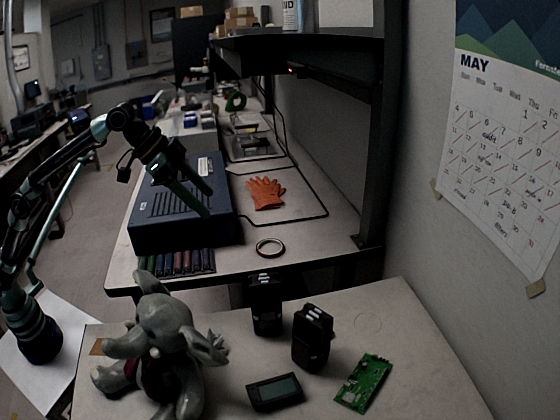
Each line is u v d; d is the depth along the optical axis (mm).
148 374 420
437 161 561
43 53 2826
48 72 3053
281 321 588
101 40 5023
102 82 5499
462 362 511
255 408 455
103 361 527
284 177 1196
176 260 771
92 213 2821
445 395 442
